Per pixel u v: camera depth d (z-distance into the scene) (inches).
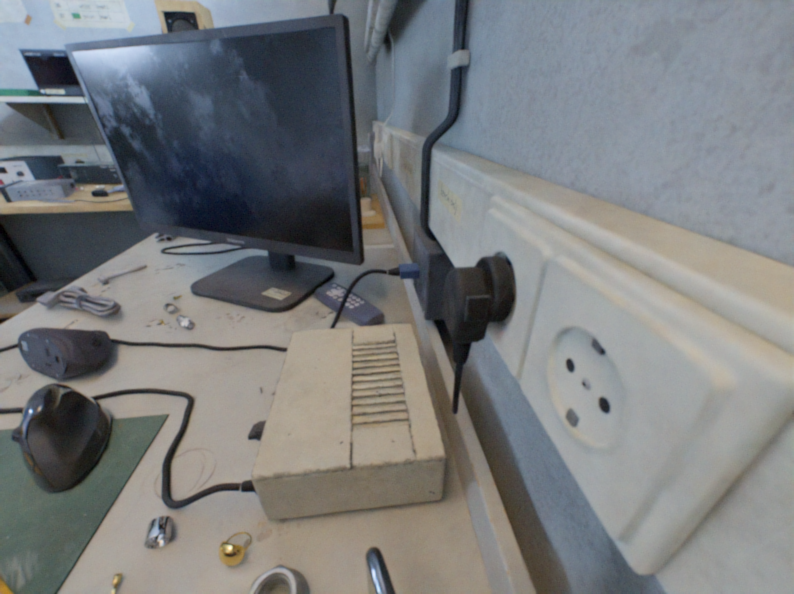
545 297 5.11
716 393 2.70
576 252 4.53
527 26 8.47
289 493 10.15
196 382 16.78
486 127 11.50
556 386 5.15
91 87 21.41
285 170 18.91
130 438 13.82
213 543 10.51
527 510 10.17
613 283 3.87
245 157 19.51
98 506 11.46
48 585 9.60
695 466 3.03
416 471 10.31
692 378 2.86
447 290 6.88
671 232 4.39
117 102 21.19
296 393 12.42
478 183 9.08
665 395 3.13
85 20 57.86
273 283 25.34
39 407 11.61
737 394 2.65
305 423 11.22
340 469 9.85
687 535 3.43
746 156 3.88
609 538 6.60
